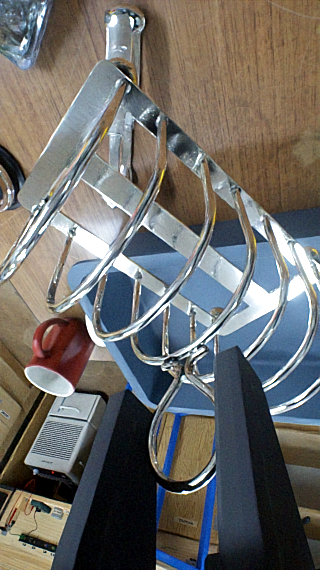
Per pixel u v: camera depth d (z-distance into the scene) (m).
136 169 0.317
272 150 0.272
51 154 0.142
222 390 0.086
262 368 0.449
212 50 0.238
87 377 2.246
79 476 2.011
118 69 0.119
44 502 1.749
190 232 0.165
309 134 0.257
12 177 0.350
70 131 0.135
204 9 0.224
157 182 0.095
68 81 0.279
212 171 0.143
